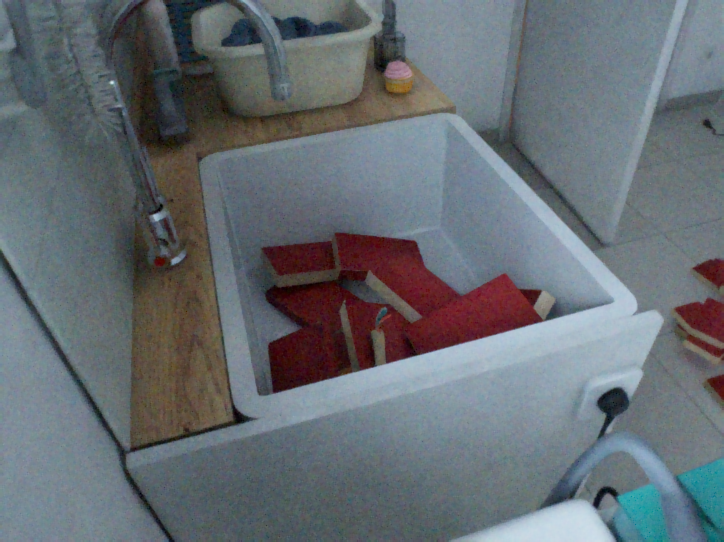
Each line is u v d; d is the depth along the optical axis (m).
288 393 0.598
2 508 0.304
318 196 1.097
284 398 0.594
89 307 0.517
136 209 0.620
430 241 1.199
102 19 0.554
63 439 0.412
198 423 0.562
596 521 0.376
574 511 0.381
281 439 0.569
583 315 0.667
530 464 0.793
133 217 0.828
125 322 0.640
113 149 0.789
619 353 0.662
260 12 0.590
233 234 1.089
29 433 0.359
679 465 1.443
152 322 0.673
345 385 0.604
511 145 2.751
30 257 0.402
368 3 2.163
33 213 0.427
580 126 2.130
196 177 0.924
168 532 0.624
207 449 0.543
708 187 2.415
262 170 1.025
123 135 0.630
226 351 0.647
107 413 0.498
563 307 0.806
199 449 0.540
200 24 1.073
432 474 0.720
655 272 2.013
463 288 1.085
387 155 1.084
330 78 1.059
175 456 0.536
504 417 0.678
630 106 1.816
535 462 0.793
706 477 0.384
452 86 2.507
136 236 0.806
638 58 1.732
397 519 0.779
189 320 0.673
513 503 0.871
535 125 2.482
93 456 0.466
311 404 0.587
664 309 1.872
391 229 1.205
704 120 2.825
